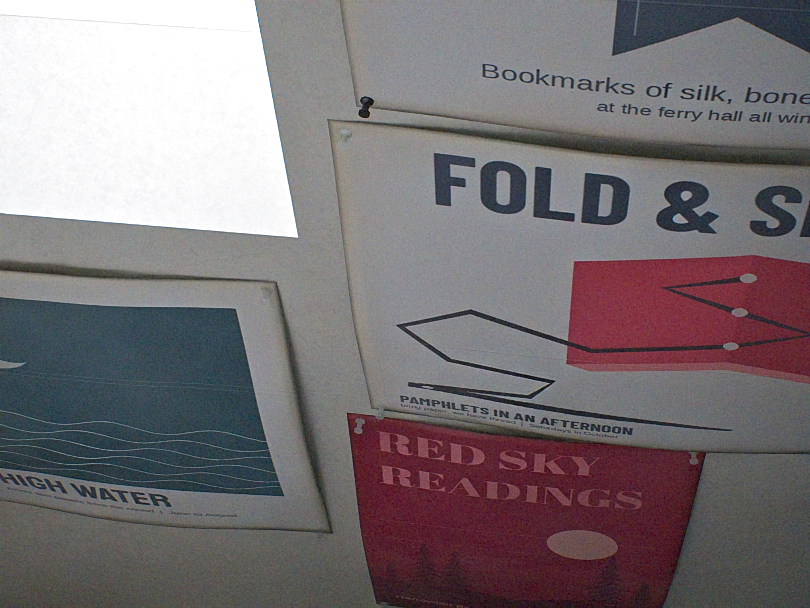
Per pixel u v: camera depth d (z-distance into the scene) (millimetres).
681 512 1534
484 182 1099
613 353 1266
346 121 1075
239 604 1975
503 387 1351
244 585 1912
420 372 1355
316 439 1525
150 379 1423
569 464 1473
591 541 1610
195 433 1505
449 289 1220
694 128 1010
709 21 919
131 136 1279
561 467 1480
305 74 1038
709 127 1007
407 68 1011
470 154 1077
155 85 1309
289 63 1030
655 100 990
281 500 1641
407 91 1034
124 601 2025
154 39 1338
